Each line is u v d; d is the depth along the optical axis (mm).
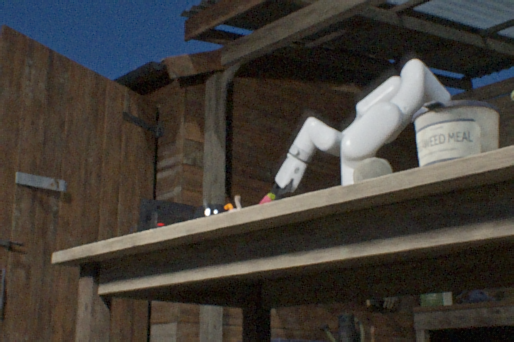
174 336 3947
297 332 4522
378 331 4985
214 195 4153
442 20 4621
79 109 3840
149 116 4355
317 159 4898
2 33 3451
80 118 3839
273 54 4557
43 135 3599
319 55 4769
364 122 2166
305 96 4927
